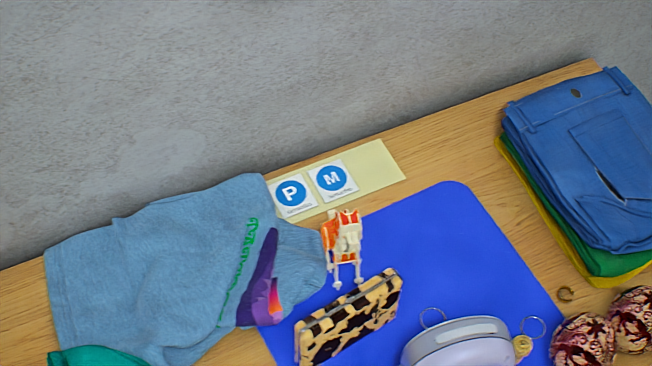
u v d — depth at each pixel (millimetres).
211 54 952
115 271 1048
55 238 1071
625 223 1021
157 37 897
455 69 1173
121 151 1006
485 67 1200
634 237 1015
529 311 1030
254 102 1045
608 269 1023
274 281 1025
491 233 1091
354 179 1134
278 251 1050
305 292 1026
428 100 1201
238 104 1035
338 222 973
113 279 1041
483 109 1208
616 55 1334
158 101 971
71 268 1048
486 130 1187
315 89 1077
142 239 1049
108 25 855
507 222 1104
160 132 1011
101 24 850
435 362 873
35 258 1057
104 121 956
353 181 1130
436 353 875
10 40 811
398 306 1031
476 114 1203
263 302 992
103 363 911
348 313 927
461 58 1160
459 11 1082
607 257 1027
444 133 1182
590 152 1083
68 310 1012
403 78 1138
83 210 1055
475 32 1129
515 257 1072
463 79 1199
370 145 1166
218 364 987
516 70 1240
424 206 1111
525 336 970
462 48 1144
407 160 1155
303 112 1101
